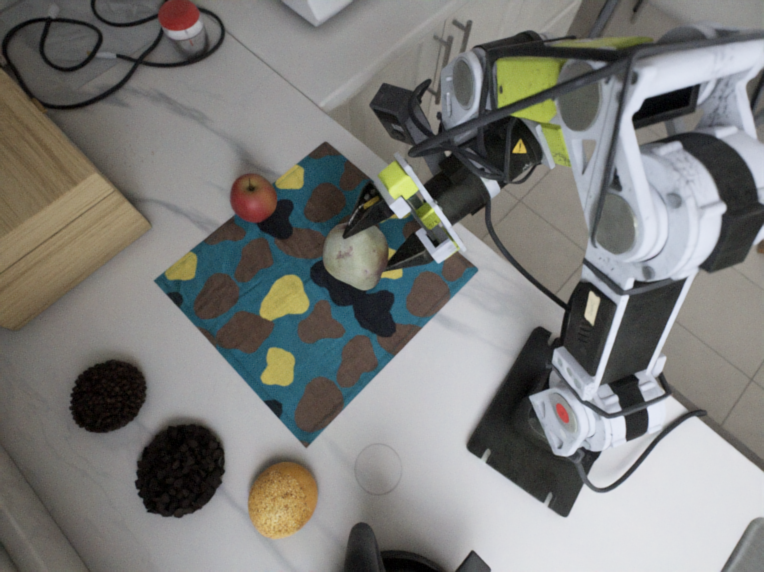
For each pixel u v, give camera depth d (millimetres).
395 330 525
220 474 454
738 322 1470
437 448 480
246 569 439
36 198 440
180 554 443
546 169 1673
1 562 394
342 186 593
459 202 409
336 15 704
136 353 513
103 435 482
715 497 466
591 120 229
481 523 455
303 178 597
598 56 205
